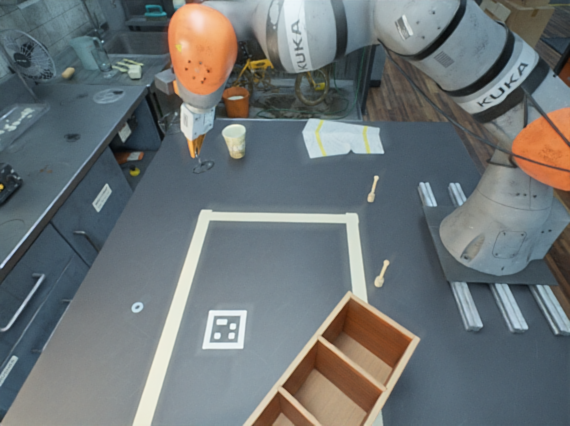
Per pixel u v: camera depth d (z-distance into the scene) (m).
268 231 1.029
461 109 3.219
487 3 3.906
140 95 1.646
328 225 1.042
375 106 3.297
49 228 1.103
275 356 0.762
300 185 1.179
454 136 1.375
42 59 1.503
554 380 0.720
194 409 0.691
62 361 0.766
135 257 0.969
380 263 0.937
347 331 0.777
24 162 1.260
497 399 0.695
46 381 0.737
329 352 0.611
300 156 1.300
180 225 1.054
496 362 0.746
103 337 0.803
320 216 1.070
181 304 0.859
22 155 1.292
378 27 0.537
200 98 0.675
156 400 0.704
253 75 3.054
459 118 3.105
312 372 0.732
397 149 1.320
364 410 0.674
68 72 1.784
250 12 0.608
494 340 0.781
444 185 1.164
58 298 1.154
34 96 1.546
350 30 0.564
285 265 0.938
